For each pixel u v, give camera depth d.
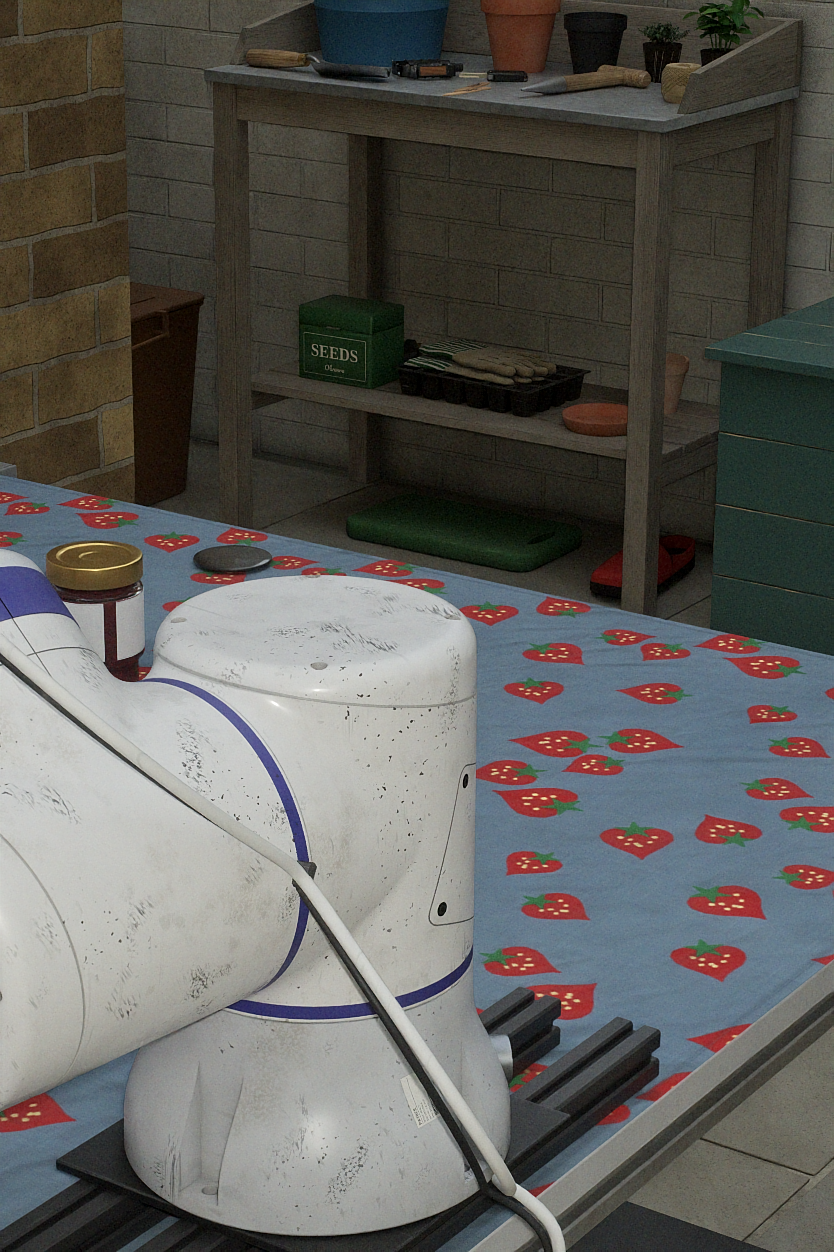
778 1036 1.735
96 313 3.372
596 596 4.875
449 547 5.053
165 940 1.232
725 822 1.959
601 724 2.135
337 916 1.279
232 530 2.592
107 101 3.316
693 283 5.042
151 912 1.224
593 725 2.133
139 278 5.776
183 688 1.314
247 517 5.207
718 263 5.002
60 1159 1.448
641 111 4.534
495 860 1.895
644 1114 1.576
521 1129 1.480
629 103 4.611
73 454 3.387
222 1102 1.391
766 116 4.773
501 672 2.241
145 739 1.267
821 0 4.757
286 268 5.554
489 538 5.067
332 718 1.312
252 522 5.223
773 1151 3.087
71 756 1.235
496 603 2.401
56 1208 1.414
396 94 4.725
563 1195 1.512
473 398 4.968
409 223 5.358
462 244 5.301
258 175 5.532
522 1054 1.611
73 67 3.256
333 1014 1.362
